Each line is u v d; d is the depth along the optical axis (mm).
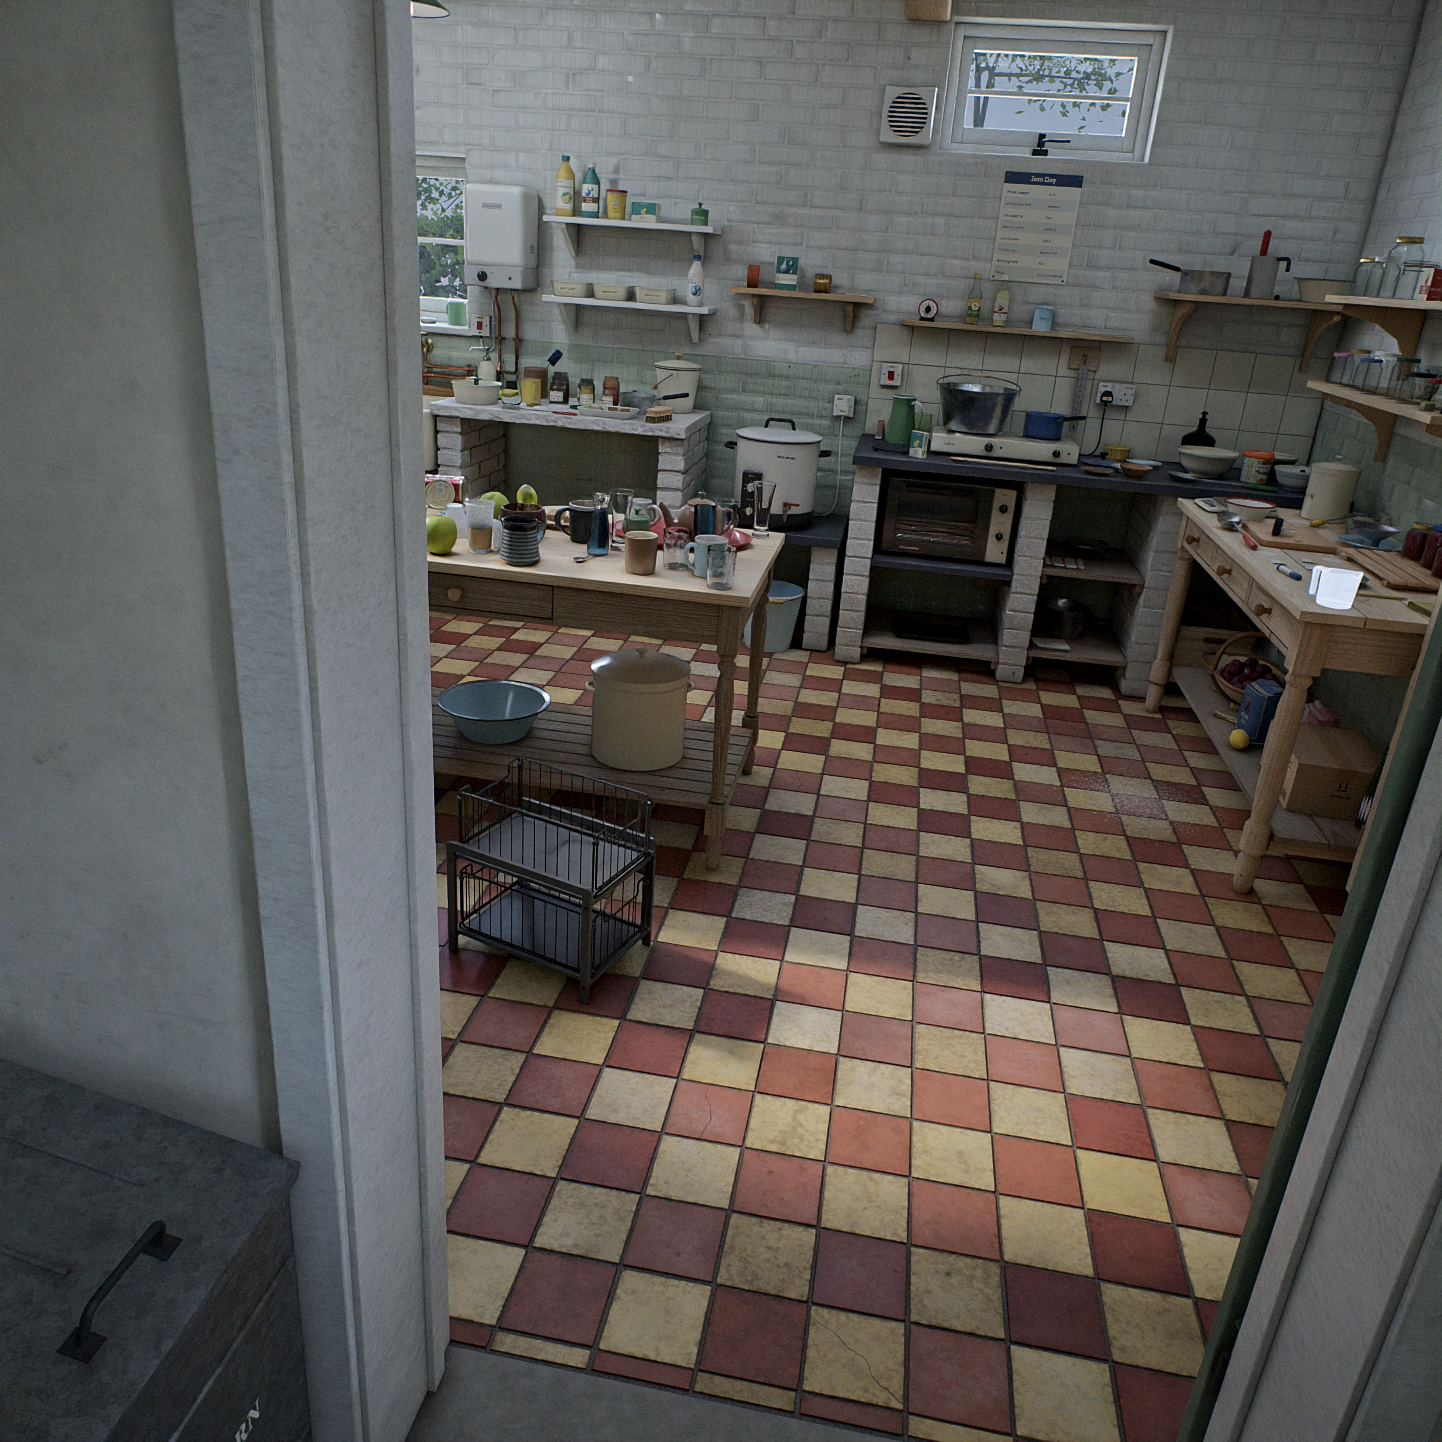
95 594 1050
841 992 2578
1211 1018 2581
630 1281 1817
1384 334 4055
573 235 4773
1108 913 2981
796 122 4536
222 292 911
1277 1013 2615
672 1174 2034
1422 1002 1091
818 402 4909
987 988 2630
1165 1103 2301
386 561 1150
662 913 2835
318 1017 1166
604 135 4675
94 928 1196
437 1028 1471
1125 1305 1838
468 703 3437
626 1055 2325
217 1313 1114
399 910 1297
